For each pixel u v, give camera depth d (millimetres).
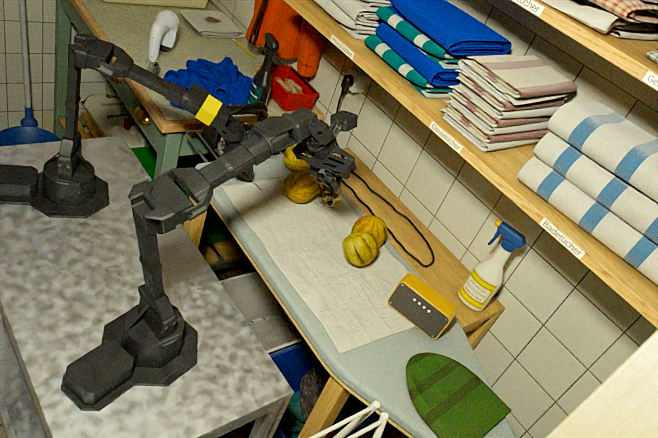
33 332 1186
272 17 1980
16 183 1419
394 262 1528
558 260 1434
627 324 1324
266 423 1326
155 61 1890
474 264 1644
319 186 1641
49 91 2695
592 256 1010
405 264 1540
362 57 1385
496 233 1425
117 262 1401
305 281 1362
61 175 1438
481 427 1188
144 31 2090
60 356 1164
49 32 2515
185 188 1001
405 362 1270
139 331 1174
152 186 973
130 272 1390
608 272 990
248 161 1031
